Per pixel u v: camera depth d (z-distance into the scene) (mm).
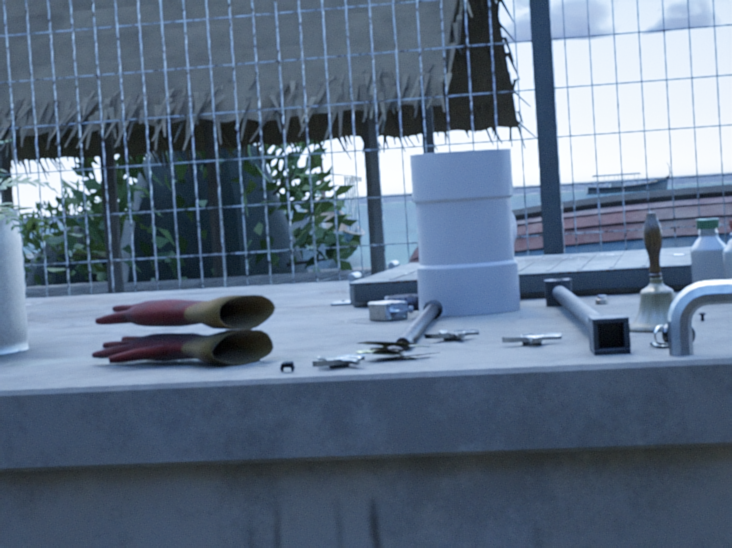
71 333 3022
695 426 1951
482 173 2833
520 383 1983
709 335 2228
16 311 2685
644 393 1959
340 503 2060
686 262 3159
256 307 2294
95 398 2076
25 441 2095
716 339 2169
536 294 3155
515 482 2021
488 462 2026
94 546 2118
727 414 1944
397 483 2046
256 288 4176
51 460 2090
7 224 2675
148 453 2068
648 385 1958
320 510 2065
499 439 1991
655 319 2327
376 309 2836
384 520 2052
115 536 2113
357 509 2057
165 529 2101
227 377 2083
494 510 2028
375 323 2800
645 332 2329
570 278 3123
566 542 2015
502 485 2024
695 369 1947
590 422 1972
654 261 2345
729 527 1980
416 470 2041
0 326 2649
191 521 2094
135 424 2069
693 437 1952
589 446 1973
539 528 2019
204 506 2091
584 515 2009
